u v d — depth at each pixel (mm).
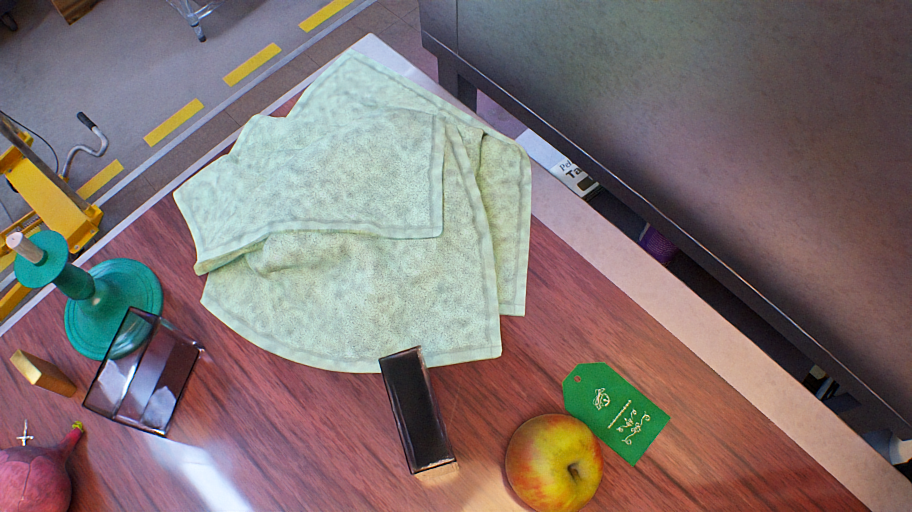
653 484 475
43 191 1522
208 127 1724
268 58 1826
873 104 329
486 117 1721
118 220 1603
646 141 520
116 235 572
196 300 544
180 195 573
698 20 389
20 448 433
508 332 529
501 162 586
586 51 498
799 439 487
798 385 507
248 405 505
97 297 496
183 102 1764
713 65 407
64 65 1848
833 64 333
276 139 594
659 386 508
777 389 506
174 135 1715
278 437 494
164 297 545
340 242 513
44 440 490
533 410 501
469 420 499
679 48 420
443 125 568
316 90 632
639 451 485
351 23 1879
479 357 516
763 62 373
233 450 489
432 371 516
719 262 557
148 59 1842
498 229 565
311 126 594
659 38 427
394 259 532
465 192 544
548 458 421
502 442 491
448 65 687
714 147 461
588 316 534
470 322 527
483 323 526
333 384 512
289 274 517
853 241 412
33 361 468
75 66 1843
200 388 510
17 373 515
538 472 419
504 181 586
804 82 358
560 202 583
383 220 539
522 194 580
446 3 601
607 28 460
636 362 516
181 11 1763
